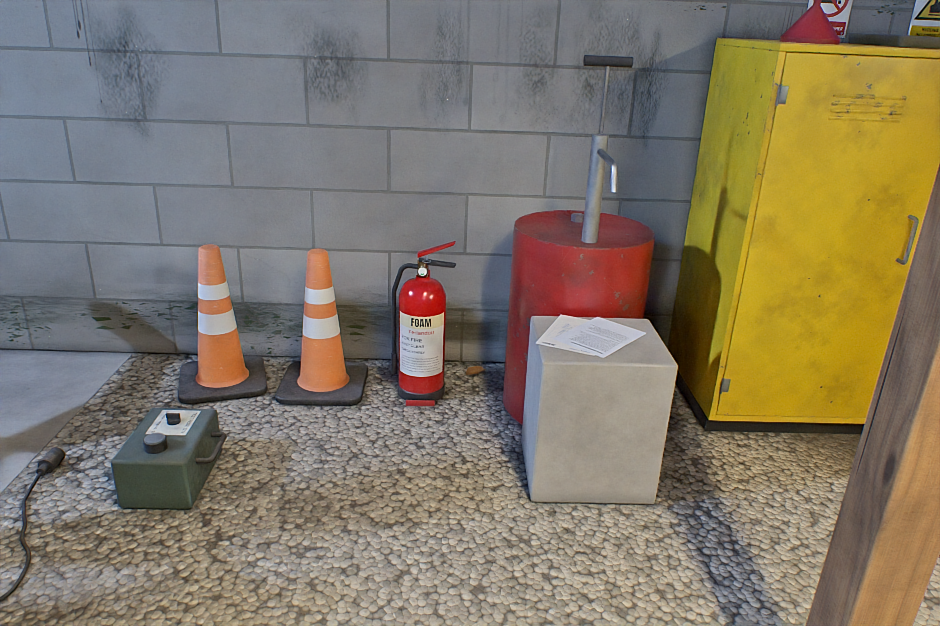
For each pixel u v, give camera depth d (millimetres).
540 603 1516
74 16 2101
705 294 2179
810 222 1891
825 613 1122
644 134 2258
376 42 2142
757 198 1865
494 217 2355
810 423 2178
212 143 2250
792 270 1942
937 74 1749
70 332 2493
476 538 1699
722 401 2098
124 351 2524
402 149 2266
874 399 1010
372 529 1715
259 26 2120
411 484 1884
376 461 1975
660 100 2218
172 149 2255
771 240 1909
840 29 2142
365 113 2221
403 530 1715
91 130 2228
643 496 1823
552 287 1950
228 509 1763
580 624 1467
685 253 2373
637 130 2253
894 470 960
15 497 1773
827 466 2030
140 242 2371
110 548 1620
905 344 945
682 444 2110
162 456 1715
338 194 2318
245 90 2189
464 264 2417
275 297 2453
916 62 1738
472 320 2495
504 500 1836
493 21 2124
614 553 1667
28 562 1557
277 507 1777
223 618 1447
